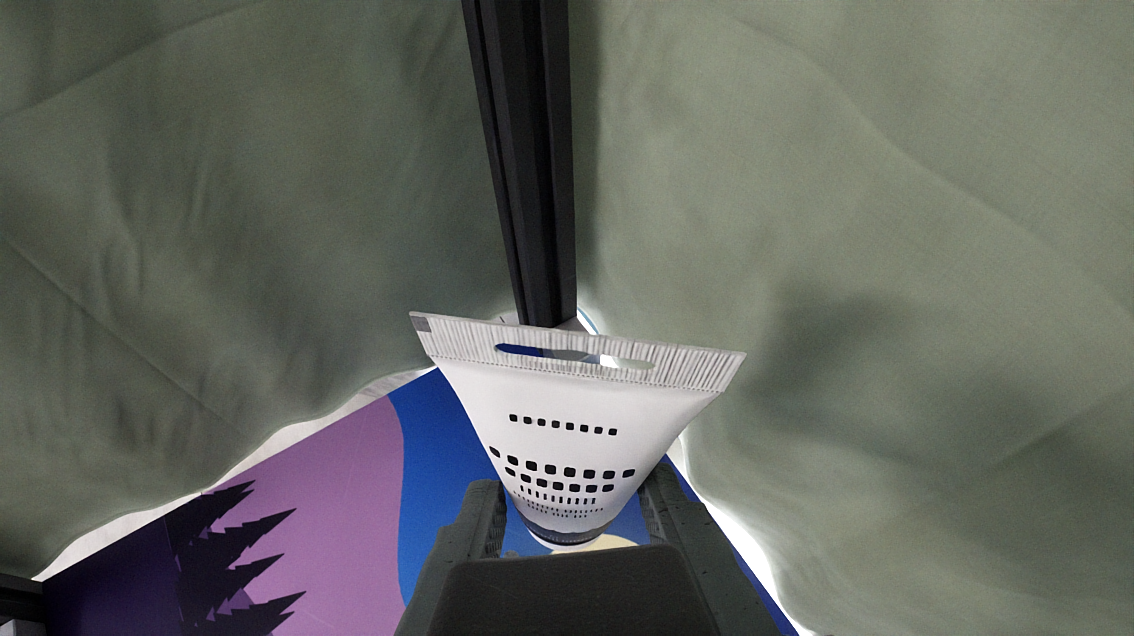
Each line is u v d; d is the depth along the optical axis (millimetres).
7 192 196
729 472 349
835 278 183
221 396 381
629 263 354
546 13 237
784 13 156
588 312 502
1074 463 127
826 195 173
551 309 457
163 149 227
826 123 164
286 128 256
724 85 195
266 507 417
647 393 113
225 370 367
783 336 228
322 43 231
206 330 326
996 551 162
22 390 253
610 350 102
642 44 227
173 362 330
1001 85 103
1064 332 123
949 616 205
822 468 265
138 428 334
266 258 315
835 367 211
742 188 224
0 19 146
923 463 197
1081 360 121
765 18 163
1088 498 123
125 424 323
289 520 412
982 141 115
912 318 167
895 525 222
